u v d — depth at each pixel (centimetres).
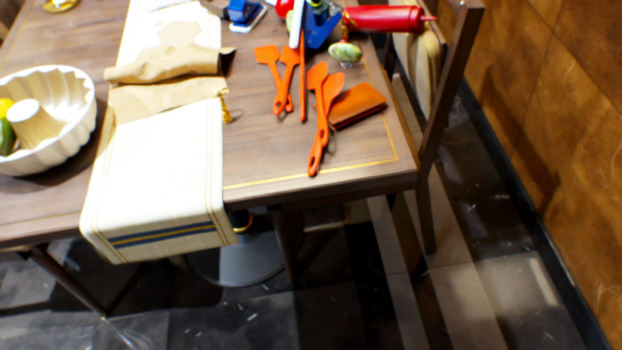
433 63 96.6
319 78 92.0
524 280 143.0
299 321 142.1
